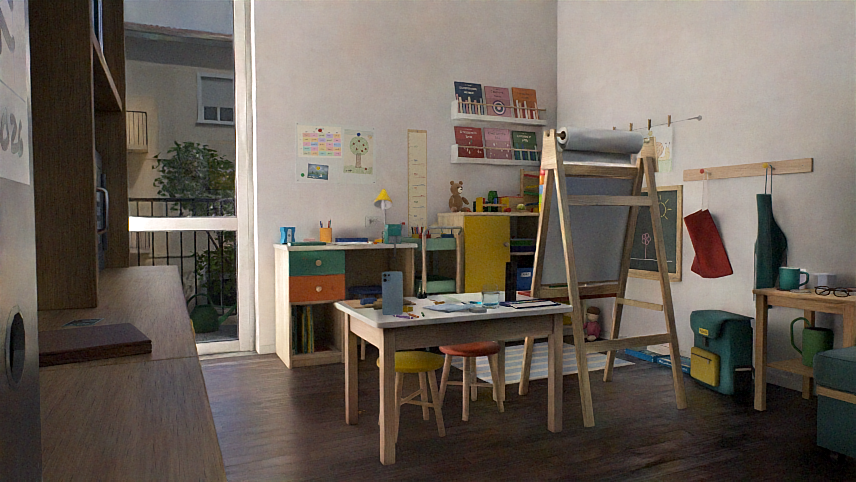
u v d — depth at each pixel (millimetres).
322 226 3795
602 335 4157
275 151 3696
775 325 2979
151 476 239
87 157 693
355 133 3905
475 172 4315
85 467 248
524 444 2200
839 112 2676
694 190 3420
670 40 3560
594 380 3068
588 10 4241
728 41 3195
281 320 3517
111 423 301
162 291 860
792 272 2501
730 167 3179
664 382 3026
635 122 3839
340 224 3893
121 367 416
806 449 2143
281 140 3709
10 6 198
